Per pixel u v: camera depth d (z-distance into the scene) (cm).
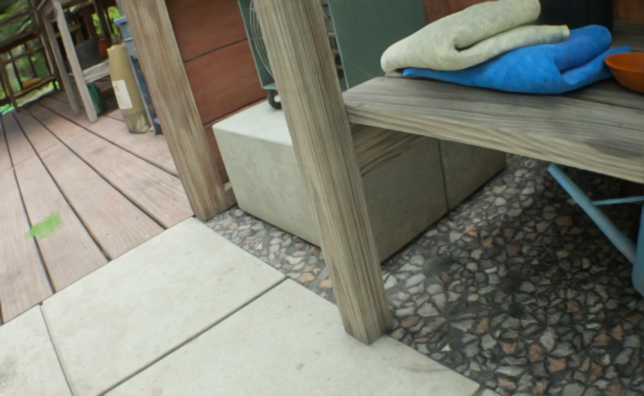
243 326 69.1
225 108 101.7
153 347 68.4
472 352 54.8
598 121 33.1
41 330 77.8
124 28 152.2
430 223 80.3
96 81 406.0
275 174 82.6
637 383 42.5
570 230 69.9
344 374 56.8
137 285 85.0
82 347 71.3
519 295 61.2
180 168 99.1
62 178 161.2
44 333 76.8
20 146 247.7
